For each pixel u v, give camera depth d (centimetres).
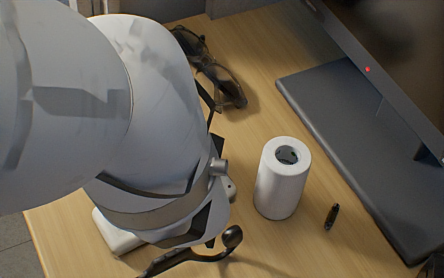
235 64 71.0
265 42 73.8
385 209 58.1
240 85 68.9
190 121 29.8
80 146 19.3
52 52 17.8
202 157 32.1
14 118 16.1
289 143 54.4
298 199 56.7
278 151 54.7
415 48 53.8
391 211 58.0
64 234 55.3
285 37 74.6
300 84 67.8
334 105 66.2
